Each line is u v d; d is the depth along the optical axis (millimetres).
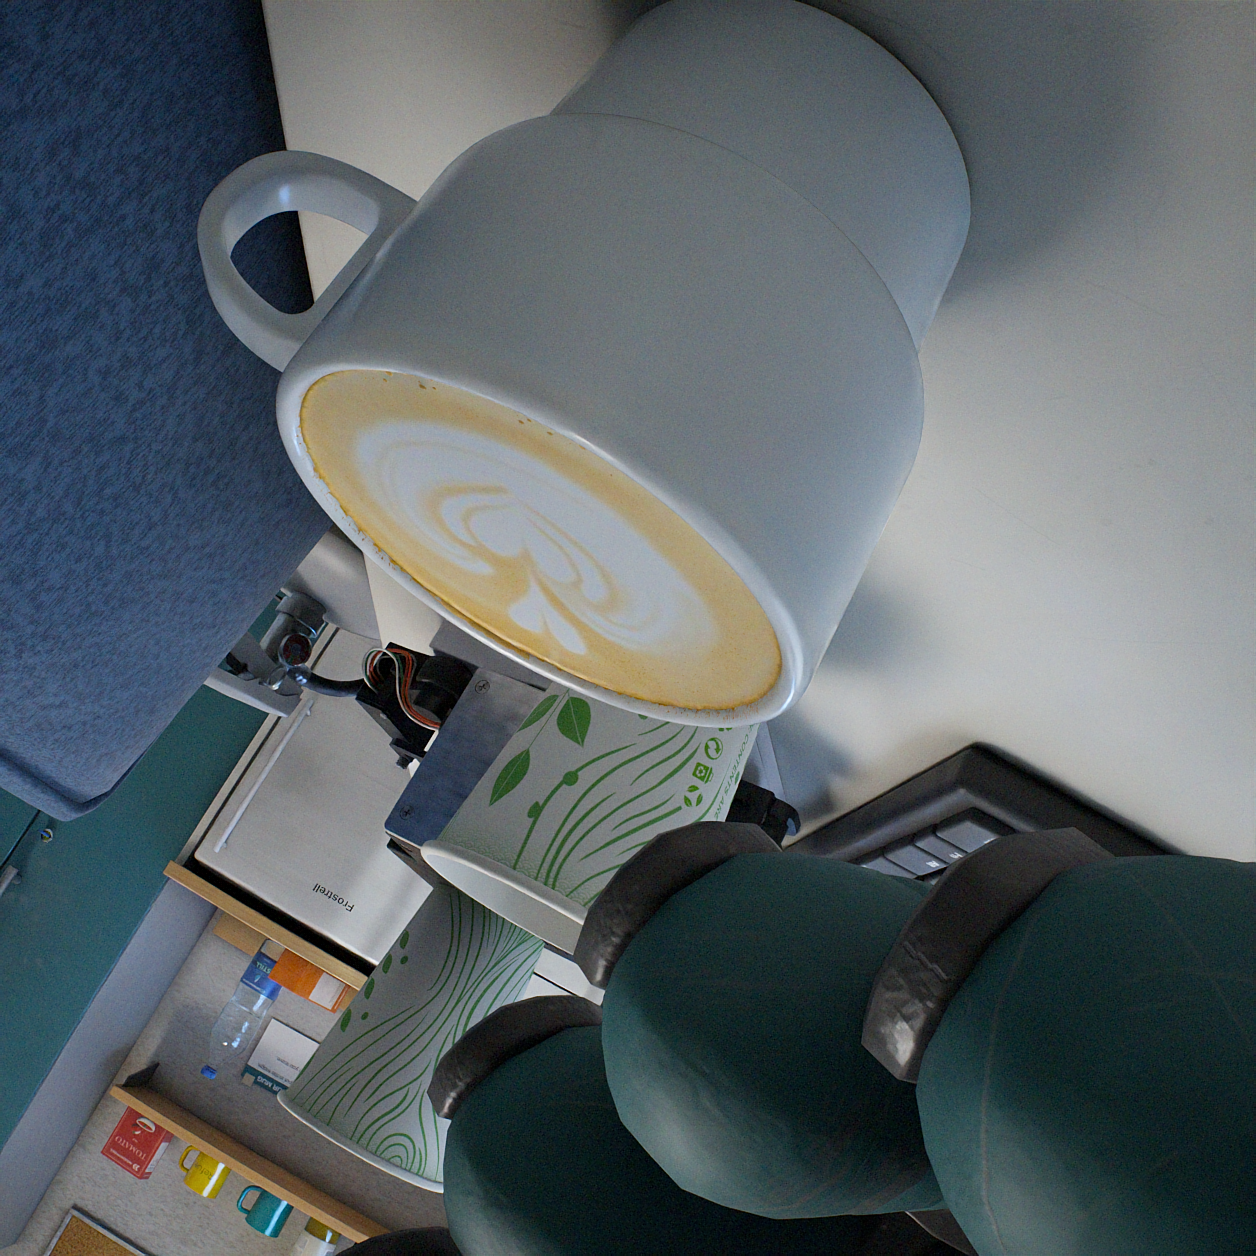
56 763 378
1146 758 309
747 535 132
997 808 346
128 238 254
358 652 2295
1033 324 199
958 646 309
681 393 130
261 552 413
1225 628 243
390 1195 2476
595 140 143
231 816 2154
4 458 254
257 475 376
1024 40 153
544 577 171
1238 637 243
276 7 220
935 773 371
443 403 140
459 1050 52
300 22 221
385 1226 2451
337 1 211
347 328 139
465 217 142
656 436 127
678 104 154
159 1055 2518
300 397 155
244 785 2177
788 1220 51
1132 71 149
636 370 129
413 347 131
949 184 171
